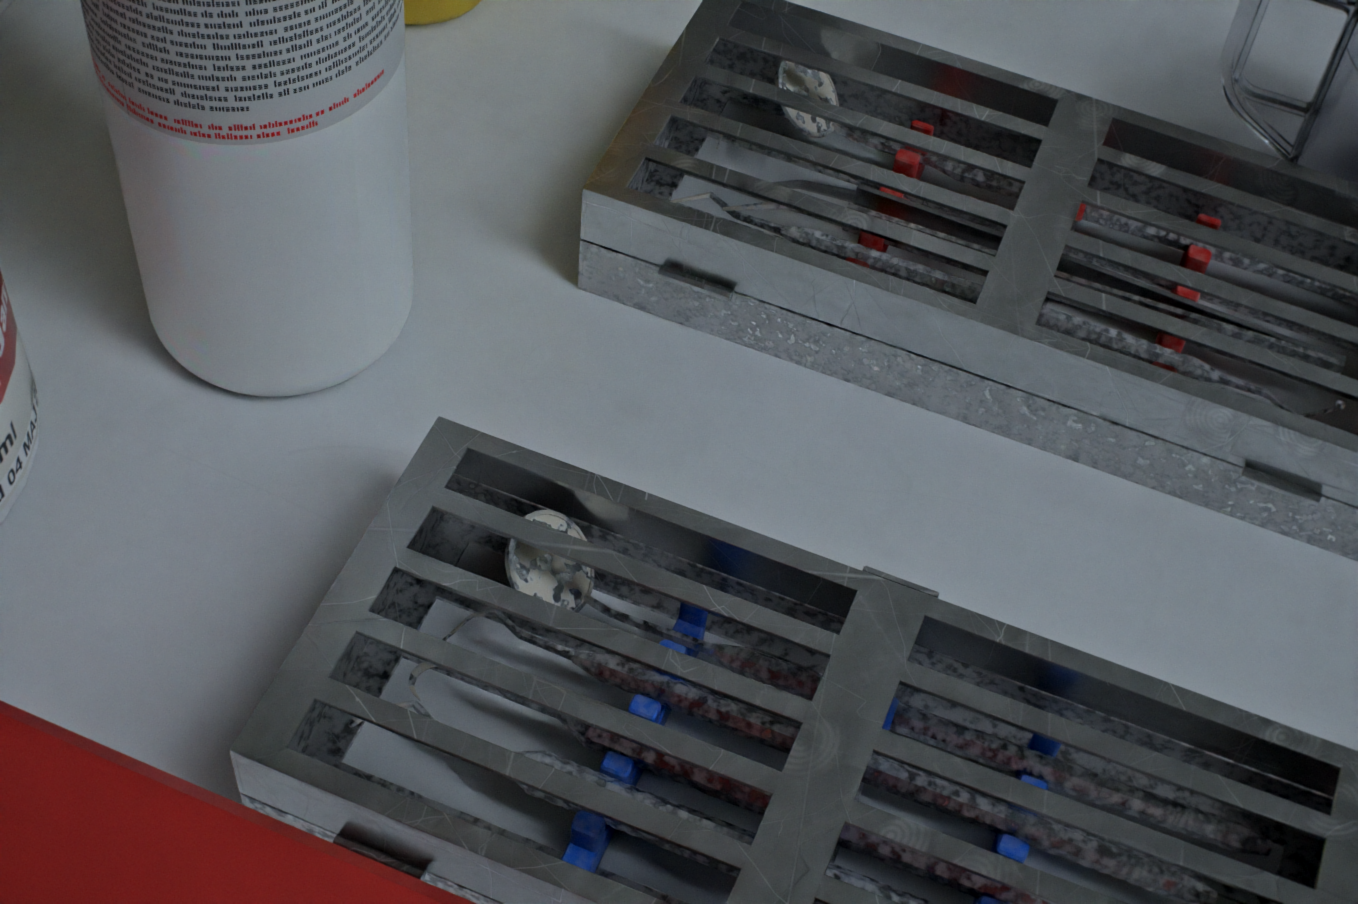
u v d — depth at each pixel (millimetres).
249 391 421
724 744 382
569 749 379
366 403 430
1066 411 422
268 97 352
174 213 380
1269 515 422
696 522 374
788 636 359
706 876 364
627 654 354
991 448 435
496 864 327
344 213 386
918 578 411
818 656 395
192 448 419
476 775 374
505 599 360
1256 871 334
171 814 231
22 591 393
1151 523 424
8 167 470
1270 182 458
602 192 429
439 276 456
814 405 439
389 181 394
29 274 448
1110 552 418
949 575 412
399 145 393
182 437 421
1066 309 463
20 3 509
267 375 416
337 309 407
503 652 392
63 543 401
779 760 381
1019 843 355
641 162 436
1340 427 446
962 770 344
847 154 492
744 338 446
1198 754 370
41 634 387
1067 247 430
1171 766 347
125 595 394
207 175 368
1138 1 541
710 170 436
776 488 423
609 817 333
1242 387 435
